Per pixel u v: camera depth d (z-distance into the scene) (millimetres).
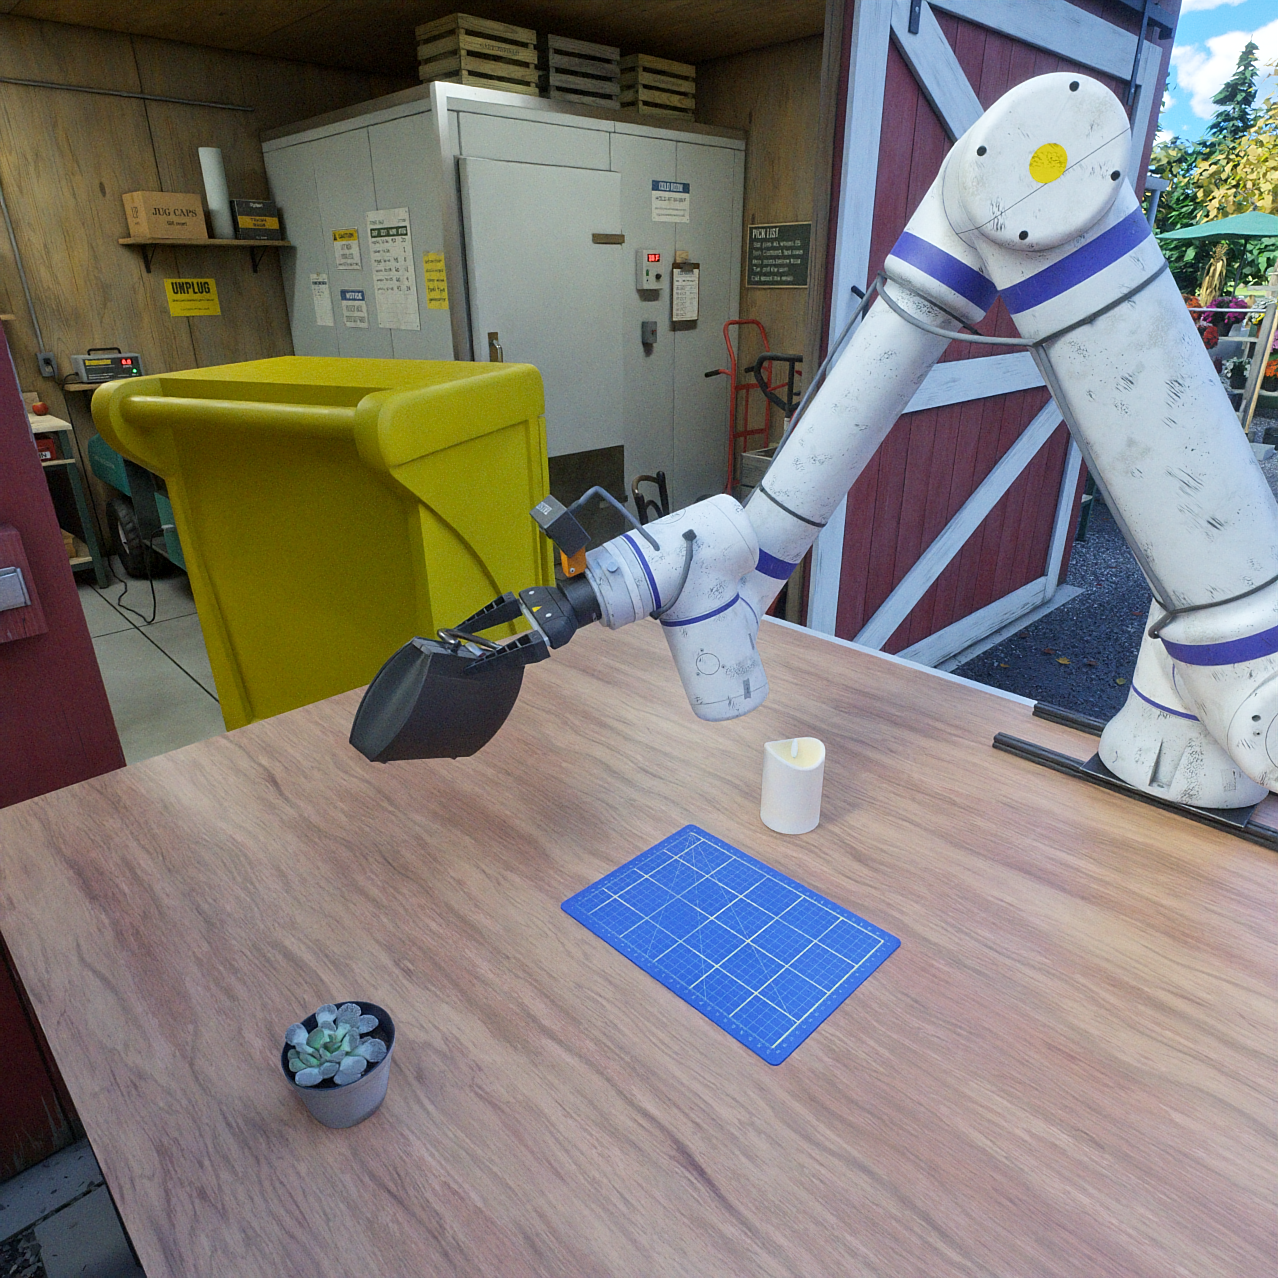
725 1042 780
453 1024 801
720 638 983
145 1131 702
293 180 4873
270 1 3972
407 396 1737
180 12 4126
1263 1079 741
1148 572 865
